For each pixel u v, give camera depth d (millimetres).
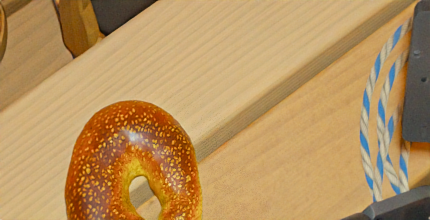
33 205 768
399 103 788
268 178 776
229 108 792
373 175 772
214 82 798
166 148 752
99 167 744
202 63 802
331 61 837
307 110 792
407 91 570
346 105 794
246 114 806
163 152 751
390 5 830
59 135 784
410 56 555
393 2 830
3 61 1318
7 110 789
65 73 798
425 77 566
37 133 784
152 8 816
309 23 813
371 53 807
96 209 736
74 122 787
